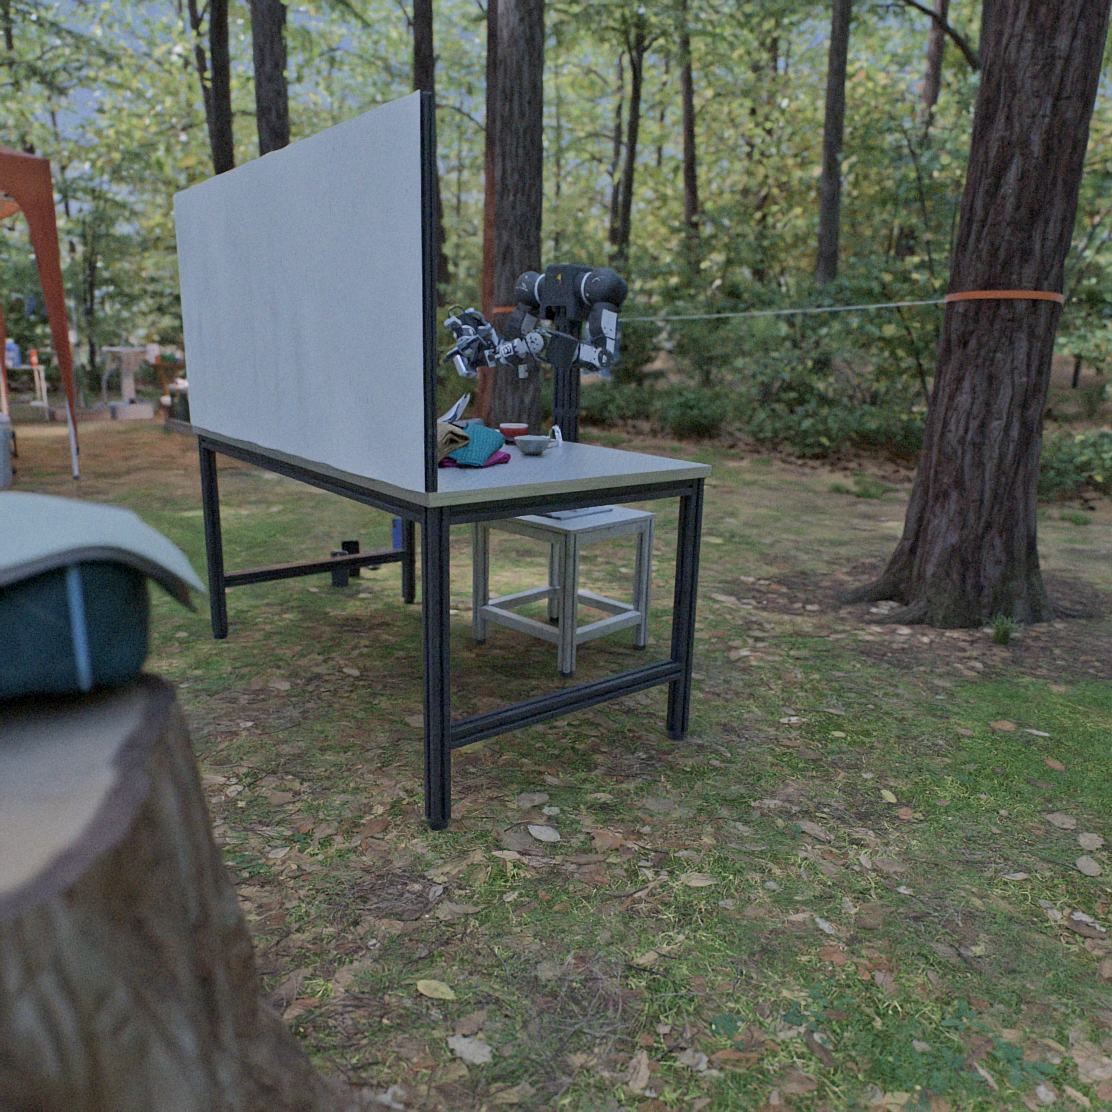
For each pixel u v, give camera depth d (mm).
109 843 473
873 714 2438
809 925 1543
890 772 2110
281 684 2545
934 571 3279
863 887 1656
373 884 1625
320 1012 1311
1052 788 2046
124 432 8897
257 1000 767
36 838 472
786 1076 1215
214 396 2523
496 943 1473
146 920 518
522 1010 1327
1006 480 3182
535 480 1798
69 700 650
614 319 2525
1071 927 1546
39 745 576
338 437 1872
